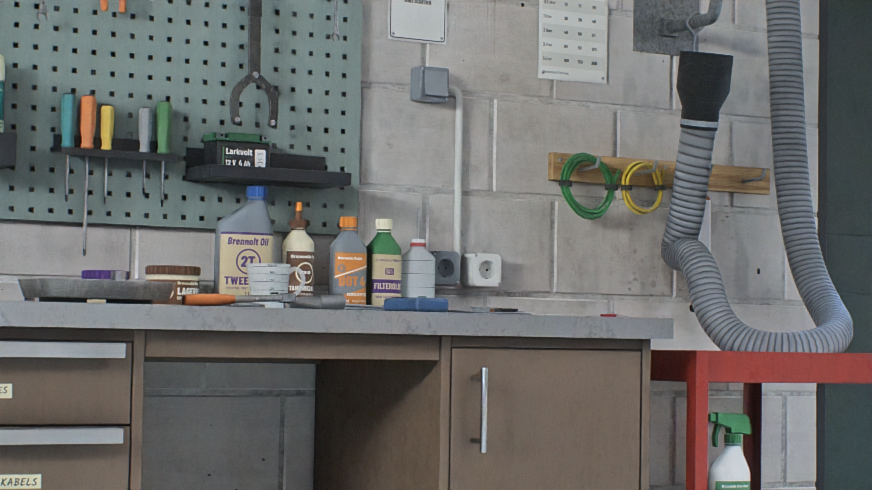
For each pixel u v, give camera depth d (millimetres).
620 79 4377
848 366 4039
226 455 3871
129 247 3787
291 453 3941
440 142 4141
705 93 4256
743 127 4546
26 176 3669
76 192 3716
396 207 4083
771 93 4448
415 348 3500
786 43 4433
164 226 3806
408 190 4104
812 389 4619
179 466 3821
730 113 4528
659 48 4428
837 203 4717
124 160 3766
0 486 3111
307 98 3966
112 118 3716
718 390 4484
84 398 3187
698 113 4277
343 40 4035
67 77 3716
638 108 4406
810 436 4610
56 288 3227
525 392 3607
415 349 3500
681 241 4312
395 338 3481
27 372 3141
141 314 3209
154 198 3794
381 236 3949
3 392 3119
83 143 3690
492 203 4199
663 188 4368
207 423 3854
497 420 3575
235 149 3780
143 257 3801
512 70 4237
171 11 3826
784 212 4401
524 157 4243
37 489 3142
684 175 4305
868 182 4768
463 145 4168
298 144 3952
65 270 3721
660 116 4429
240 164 3784
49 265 3706
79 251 3737
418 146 4114
